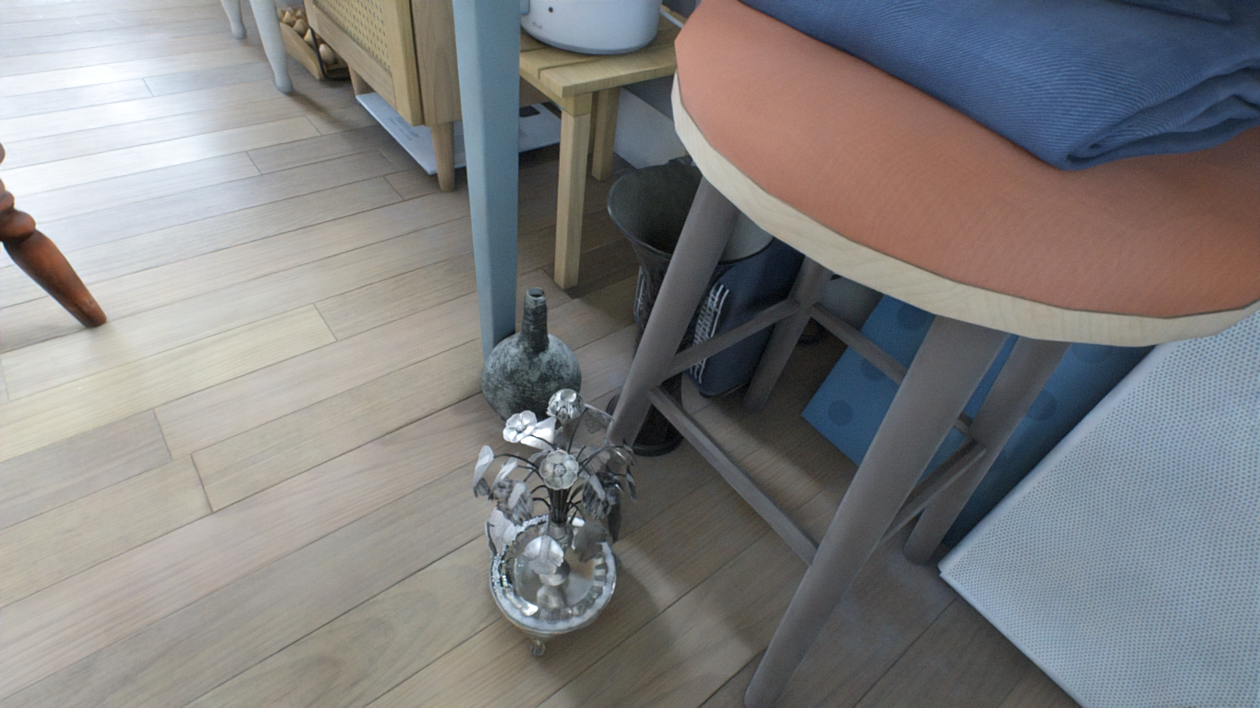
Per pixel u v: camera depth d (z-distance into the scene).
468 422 0.742
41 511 0.610
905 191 0.244
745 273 0.649
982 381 0.659
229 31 1.373
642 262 0.570
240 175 1.020
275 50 1.163
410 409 0.744
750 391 0.783
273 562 0.604
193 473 0.656
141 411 0.699
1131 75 0.225
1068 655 0.590
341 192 1.021
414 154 1.080
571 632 0.567
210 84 1.207
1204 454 0.512
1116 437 0.549
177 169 1.010
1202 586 0.522
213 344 0.775
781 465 0.754
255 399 0.728
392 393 0.757
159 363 0.746
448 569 0.619
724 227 0.416
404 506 0.659
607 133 1.076
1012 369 0.484
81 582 0.570
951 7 0.266
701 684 0.574
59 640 0.537
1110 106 0.224
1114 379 0.583
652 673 0.576
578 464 0.460
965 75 0.259
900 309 0.708
